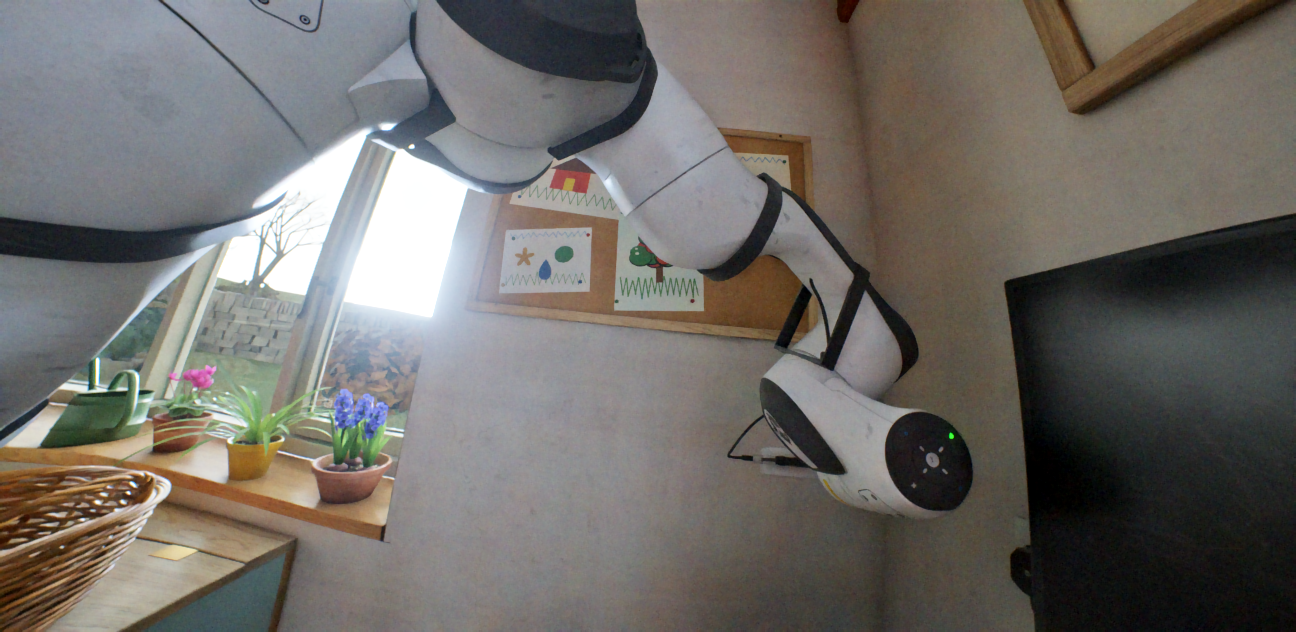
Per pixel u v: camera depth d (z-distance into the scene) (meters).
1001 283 0.410
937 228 0.536
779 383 0.299
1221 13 0.206
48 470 0.410
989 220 0.436
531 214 0.721
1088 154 0.311
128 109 0.082
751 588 0.542
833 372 0.286
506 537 0.563
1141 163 0.264
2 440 0.115
